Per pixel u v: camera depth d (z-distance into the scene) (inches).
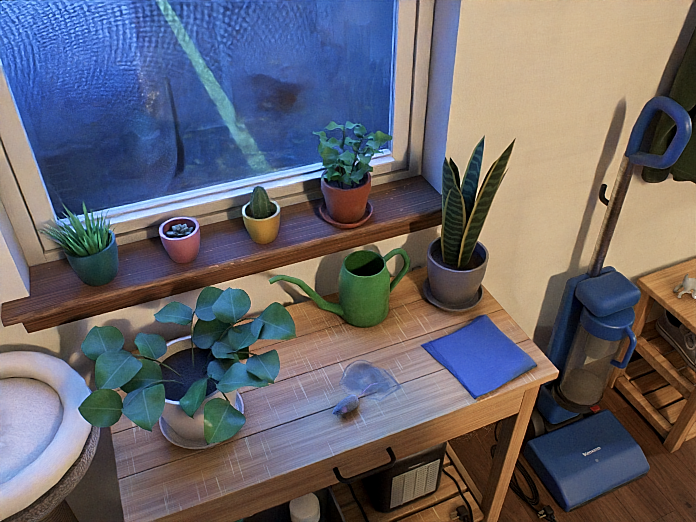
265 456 37.98
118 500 56.55
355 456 40.38
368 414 40.47
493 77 44.87
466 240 44.57
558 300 66.08
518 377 42.87
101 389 32.38
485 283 59.10
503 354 44.22
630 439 68.80
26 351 39.18
